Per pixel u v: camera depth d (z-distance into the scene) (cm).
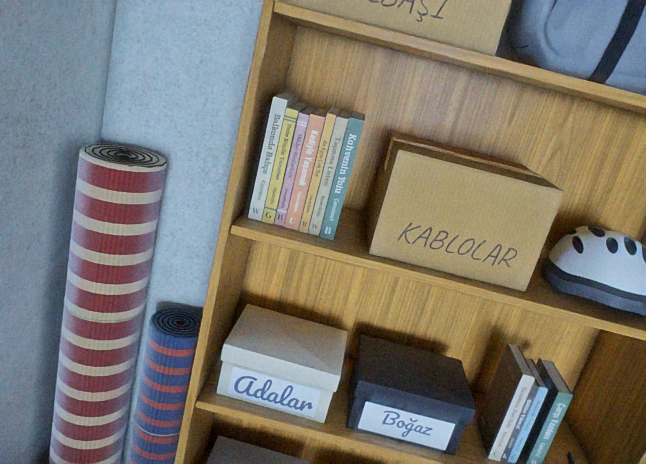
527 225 95.8
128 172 108.2
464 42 86.1
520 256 97.6
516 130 117.1
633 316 101.9
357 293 131.7
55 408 129.3
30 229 106.6
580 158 117.8
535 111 115.6
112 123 125.5
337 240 102.0
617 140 116.0
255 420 108.4
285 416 110.0
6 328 107.2
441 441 110.2
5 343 108.2
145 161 113.4
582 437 125.2
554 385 109.9
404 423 109.6
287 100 95.2
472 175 93.5
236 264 115.7
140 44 119.6
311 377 107.4
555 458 118.2
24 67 91.6
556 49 88.8
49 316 124.1
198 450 132.1
